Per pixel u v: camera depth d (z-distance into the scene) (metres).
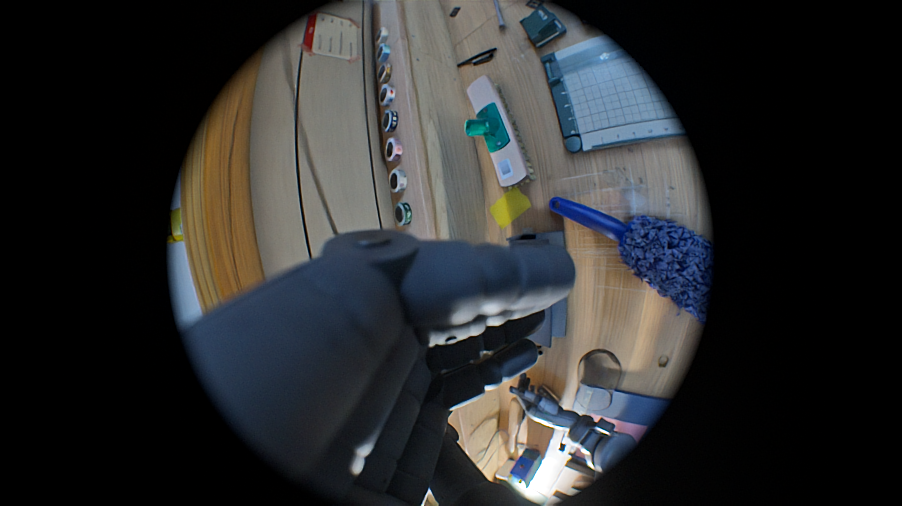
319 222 0.272
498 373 0.056
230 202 0.116
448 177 0.334
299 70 0.219
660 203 0.172
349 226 0.308
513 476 0.363
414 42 0.266
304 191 0.252
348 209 0.305
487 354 0.063
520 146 0.298
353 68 0.279
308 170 0.254
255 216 0.203
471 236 0.381
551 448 0.373
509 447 0.417
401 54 0.243
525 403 0.292
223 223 0.098
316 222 0.269
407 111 0.267
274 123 0.204
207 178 0.071
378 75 0.286
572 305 0.310
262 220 0.211
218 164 0.087
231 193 0.119
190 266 0.064
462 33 0.314
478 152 0.394
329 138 0.271
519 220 0.363
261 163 0.201
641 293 0.212
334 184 0.286
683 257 0.123
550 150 0.282
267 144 0.203
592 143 0.217
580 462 0.296
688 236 0.124
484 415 0.452
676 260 0.140
